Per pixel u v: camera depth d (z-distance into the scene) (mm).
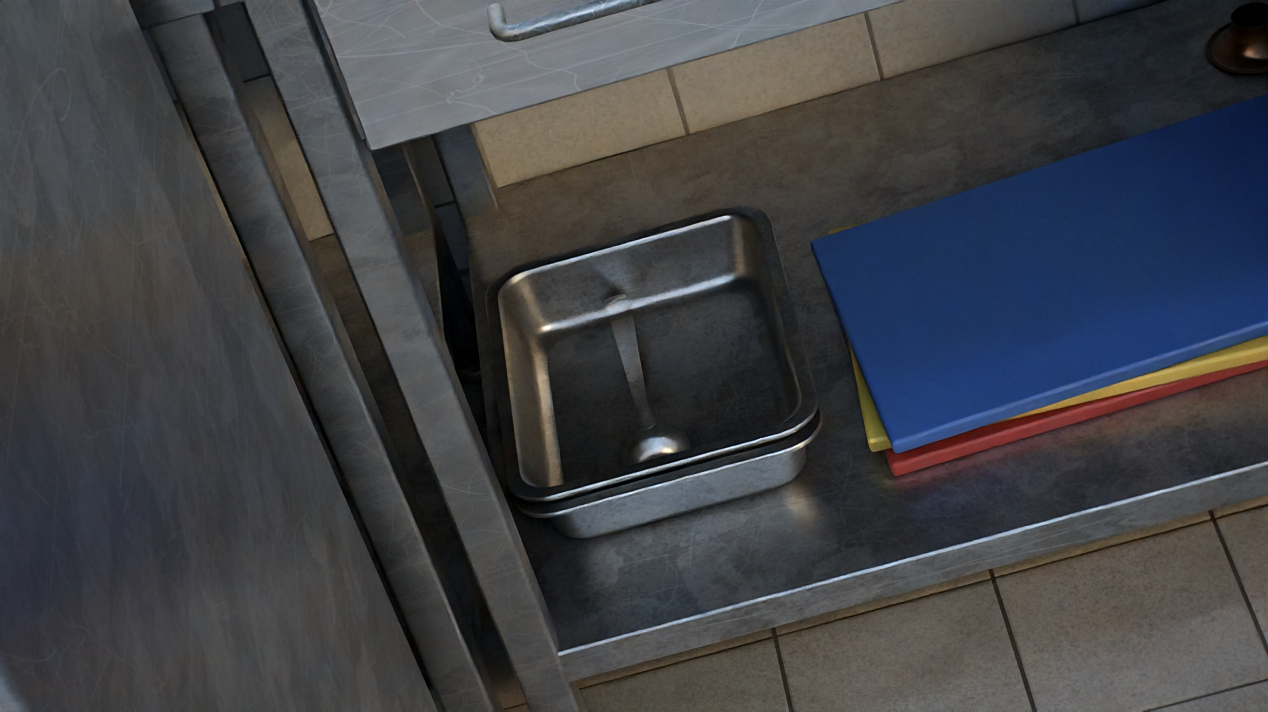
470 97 2002
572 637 2343
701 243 2597
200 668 1565
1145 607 2483
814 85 2856
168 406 1658
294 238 2057
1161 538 2542
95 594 1403
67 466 1417
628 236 2602
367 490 2204
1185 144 2561
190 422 1701
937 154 2720
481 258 2779
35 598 1306
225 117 1989
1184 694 2397
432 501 2519
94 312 1550
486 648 2654
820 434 2456
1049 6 2831
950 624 2527
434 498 2522
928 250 2538
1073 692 2430
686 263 2606
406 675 2171
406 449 2584
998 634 2503
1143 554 2532
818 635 2558
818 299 2598
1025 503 2328
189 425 1696
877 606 2568
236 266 1961
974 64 2818
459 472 2204
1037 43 2818
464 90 1998
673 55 2000
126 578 1467
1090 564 2540
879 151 2748
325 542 2003
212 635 1612
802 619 2578
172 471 1625
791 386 2419
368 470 2192
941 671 2487
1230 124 2567
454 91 1997
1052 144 2687
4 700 1245
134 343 1619
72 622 1352
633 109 2849
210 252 1890
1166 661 2430
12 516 1305
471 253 2790
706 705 2527
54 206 1528
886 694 2483
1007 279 2480
